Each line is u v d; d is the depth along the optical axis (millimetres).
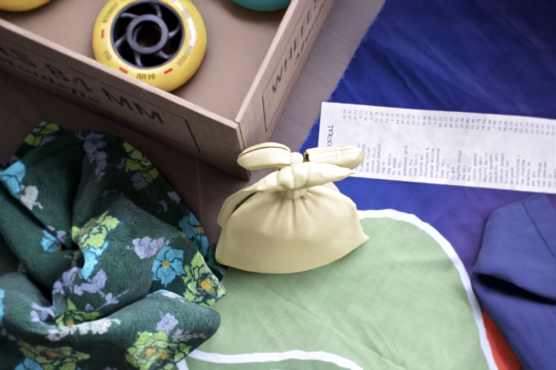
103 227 568
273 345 605
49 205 584
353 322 609
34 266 572
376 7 648
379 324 609
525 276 586
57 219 586
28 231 579
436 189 625
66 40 636
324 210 552
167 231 578
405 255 617
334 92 636
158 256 591
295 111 634
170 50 632
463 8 648
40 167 583
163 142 620
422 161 627
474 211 623
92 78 512
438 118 631
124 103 543
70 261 583
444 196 624
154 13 635
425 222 621
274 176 524
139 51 610
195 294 595
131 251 566
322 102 634
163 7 621
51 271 577
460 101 627
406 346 607
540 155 627
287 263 576
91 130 593
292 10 488
